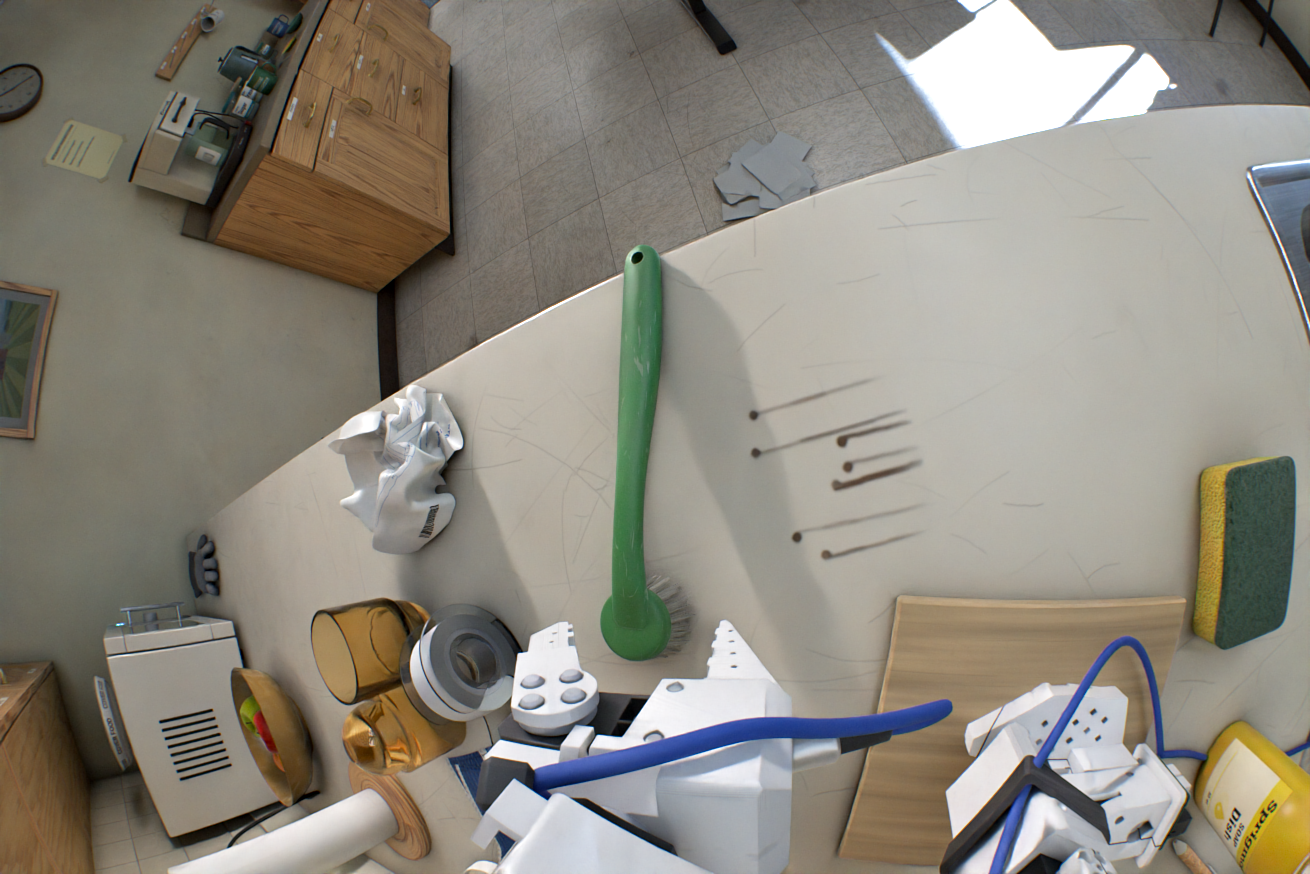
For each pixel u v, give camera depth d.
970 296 0.197
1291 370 0.087
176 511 0.881
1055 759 0.135
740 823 0.064
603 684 0.276
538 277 1.495
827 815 0.206
